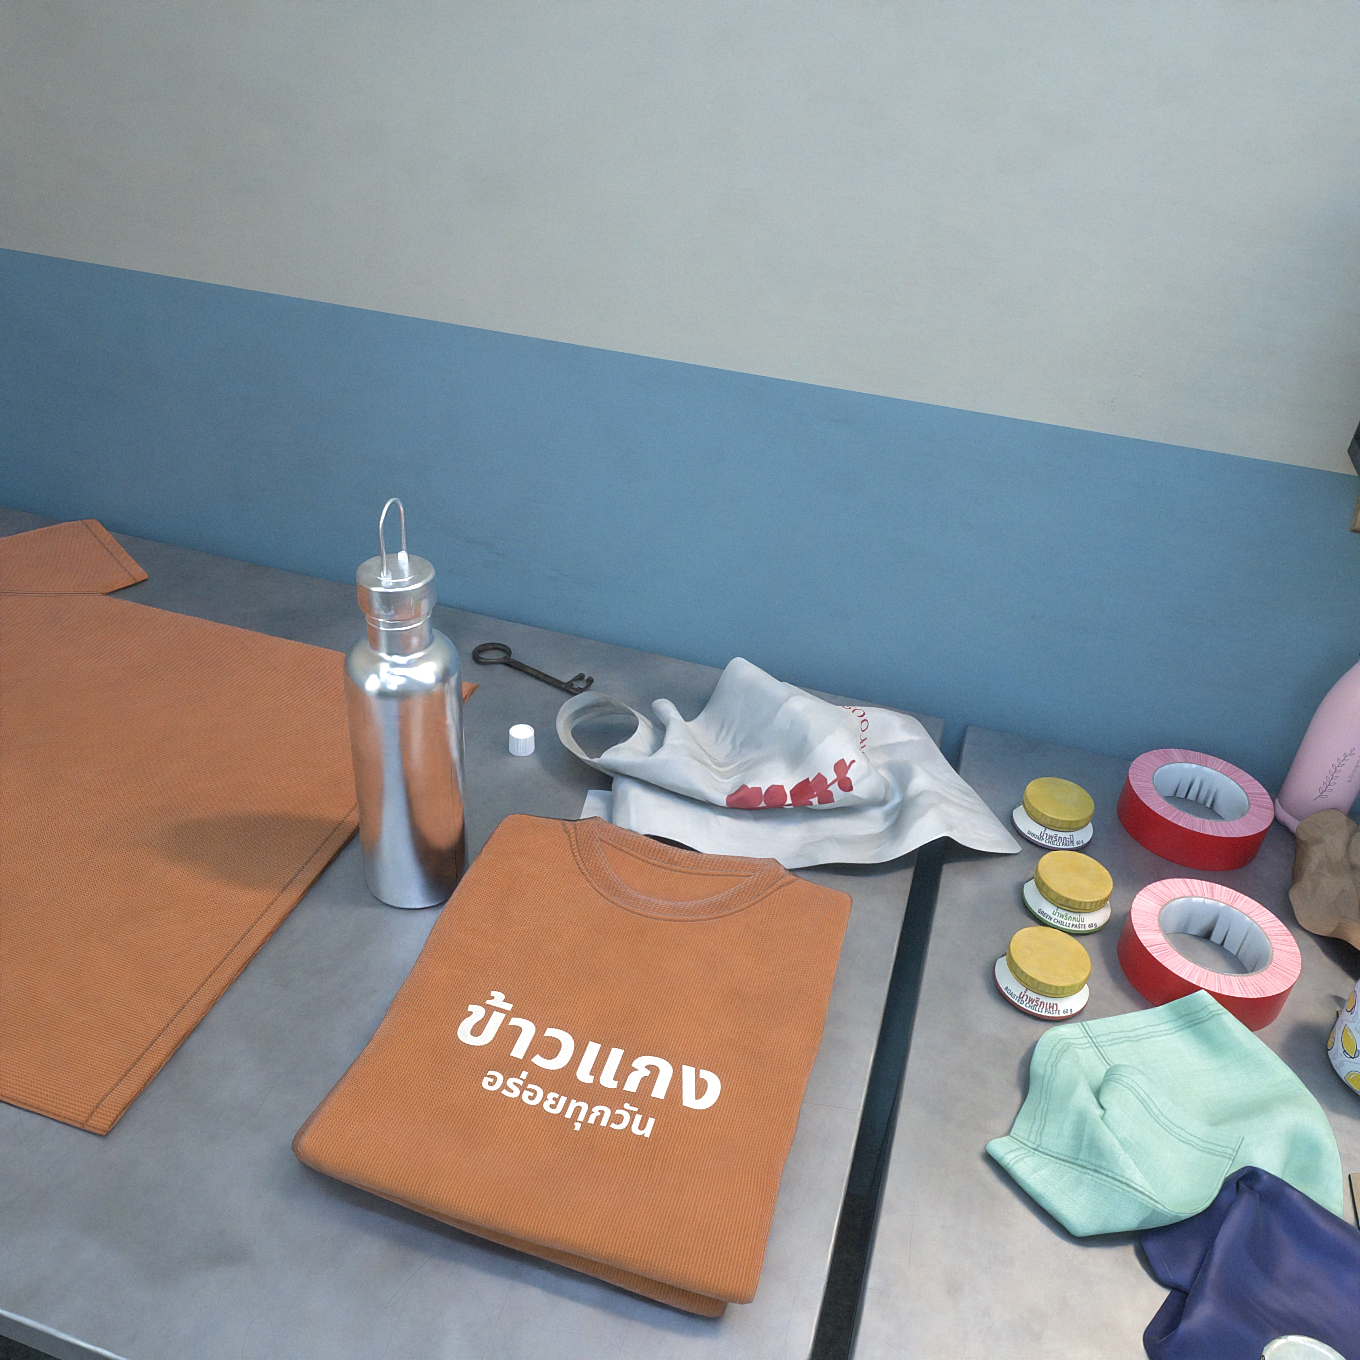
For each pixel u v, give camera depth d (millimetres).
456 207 1057
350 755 1039
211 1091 754
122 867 908
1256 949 888
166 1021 791
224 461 1285
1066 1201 708
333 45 1016
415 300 1117
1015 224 926
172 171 1124
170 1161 712
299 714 1084
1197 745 1109
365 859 890
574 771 1048
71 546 1316
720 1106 726
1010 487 1036
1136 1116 749
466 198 1050
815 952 831
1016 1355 648
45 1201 686
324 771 1019
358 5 992
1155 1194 695
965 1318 663
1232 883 980
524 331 1099
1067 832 994
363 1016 811
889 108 911
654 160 984
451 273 1091
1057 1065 781
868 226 960
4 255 1233
